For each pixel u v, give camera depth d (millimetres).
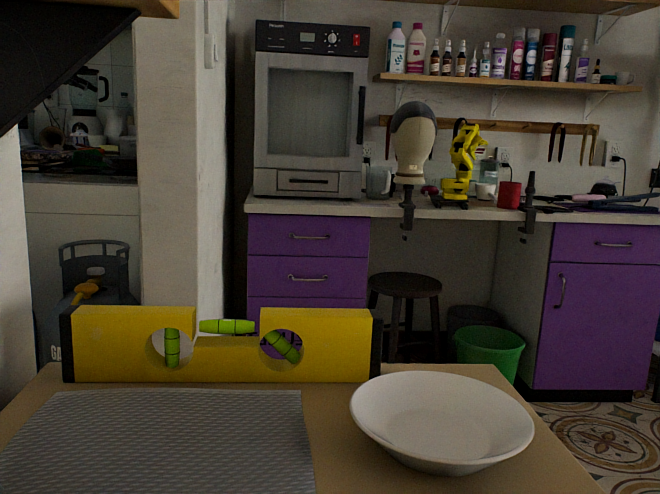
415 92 2510
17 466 308
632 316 2228
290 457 327
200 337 427
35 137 2877
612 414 2273
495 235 2653
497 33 2485
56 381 408
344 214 2000
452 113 2546
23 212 439
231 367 414
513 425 340
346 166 2091
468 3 2391
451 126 2540
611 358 2262
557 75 2436
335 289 2094
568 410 2286
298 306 2096
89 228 1878
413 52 2374
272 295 2078
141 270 1422
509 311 2502
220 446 335
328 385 420
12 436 338
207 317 1648
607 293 2196
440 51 2480
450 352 2558
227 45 2068
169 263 1423
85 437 338
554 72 2545
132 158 2036
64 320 395
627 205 2371
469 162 2103
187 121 1350
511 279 2488
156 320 401
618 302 2209
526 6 2402
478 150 2593
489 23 2472
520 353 2237
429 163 2587
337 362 421
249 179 2531
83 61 365
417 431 348
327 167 2086
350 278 2090
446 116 2546
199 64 1367
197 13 1317
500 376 450
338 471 318
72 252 1718
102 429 347
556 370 2252
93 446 329
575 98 2580
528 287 2320
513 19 2477
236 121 2470
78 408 370
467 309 2663
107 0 336
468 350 2220
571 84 2362
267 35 1965
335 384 422
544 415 2234
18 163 429
